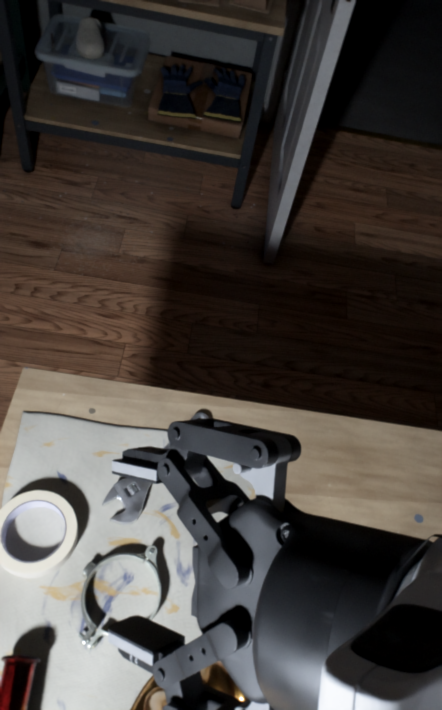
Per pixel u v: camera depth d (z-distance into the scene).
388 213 2.529
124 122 2.206
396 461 0.898
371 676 0.129
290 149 1.998
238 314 2.102
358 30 3.388
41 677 0.675
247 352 2.016
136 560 0.756
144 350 1.959
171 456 0.279
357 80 3.087
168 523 0.794
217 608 0.252
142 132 2.188
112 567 0.752
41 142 2.459
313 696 0.190
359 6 3.556
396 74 3.178
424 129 2.925
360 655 0.139
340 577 0.198
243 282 2.190
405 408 1.982
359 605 0.188
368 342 2.117
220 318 2.080
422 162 2.769
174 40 2.482
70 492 0.798
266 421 0.904
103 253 2.169
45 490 0.795
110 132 2.166
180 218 2.329
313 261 2.303
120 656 0.698
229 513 0.279
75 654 0.692
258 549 0.238
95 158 2.452
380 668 0.133
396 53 3.305
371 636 0.146
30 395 0.870
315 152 2.692
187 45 2.494
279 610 0.202
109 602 0.729
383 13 3.551
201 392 1.901
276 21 1.793
